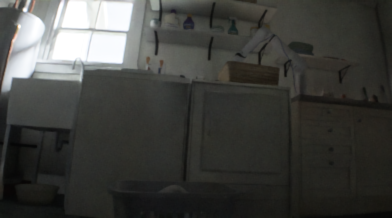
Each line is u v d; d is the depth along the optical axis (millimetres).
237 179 1354
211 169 1314
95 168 1256
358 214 1605
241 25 2368
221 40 2129
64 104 1432
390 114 1735
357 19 2599
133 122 1331
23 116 1388
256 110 1415
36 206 1343
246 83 1464
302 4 2526
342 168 1601
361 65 2472
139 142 1314
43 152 1896
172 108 1375
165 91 1390
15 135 1623
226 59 2273
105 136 1297
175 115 1369
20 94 1403
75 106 1440
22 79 1416
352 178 1588
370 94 2415
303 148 1584
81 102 1315
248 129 1385
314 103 1661
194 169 1334
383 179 1627
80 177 1236
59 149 1663
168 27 2096
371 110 1716
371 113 1711
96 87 1343
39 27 1808
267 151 1374
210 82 1436
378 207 1639
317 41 2451
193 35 2065
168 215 920
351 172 1595
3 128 1510
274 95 1485
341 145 1633
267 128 1401
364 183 1601
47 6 2153
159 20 2086
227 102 1402
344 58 2457
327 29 2503
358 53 2499
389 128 1718
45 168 1873
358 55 2493
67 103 1436
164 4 2181
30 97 1409
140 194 812
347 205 1611
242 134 1375
